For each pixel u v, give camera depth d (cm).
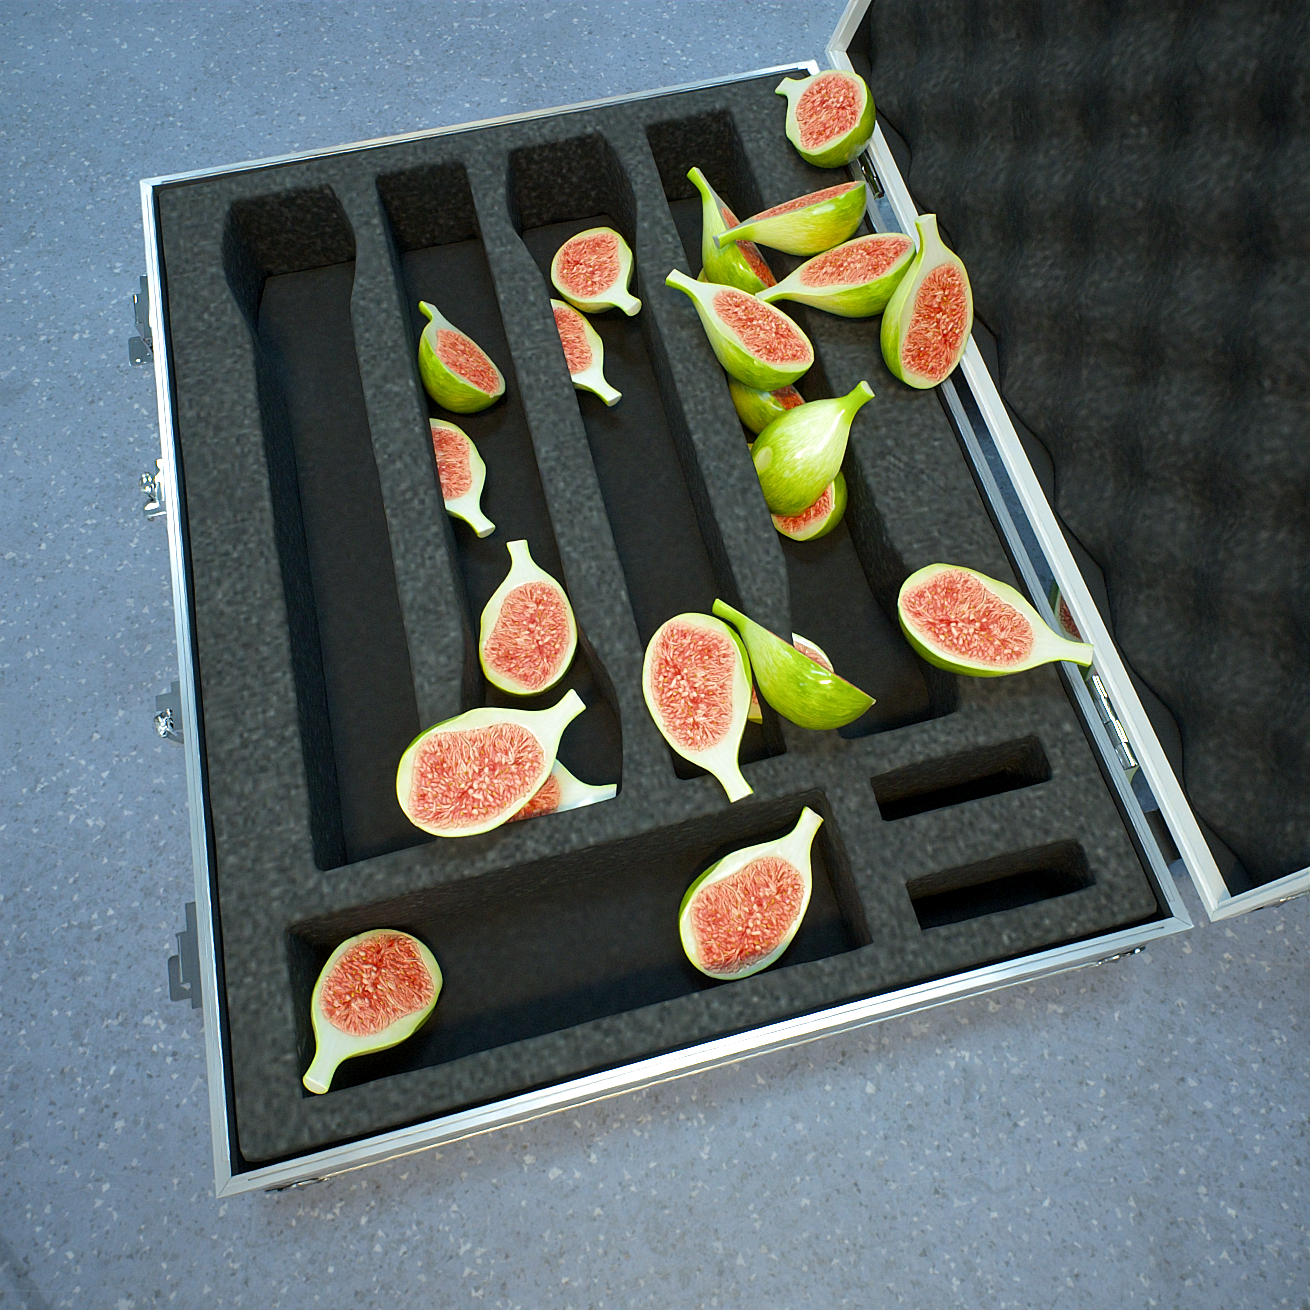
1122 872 37.1
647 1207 37.8
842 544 47.5
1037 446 43.7
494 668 42.8
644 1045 34.7
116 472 50.0
